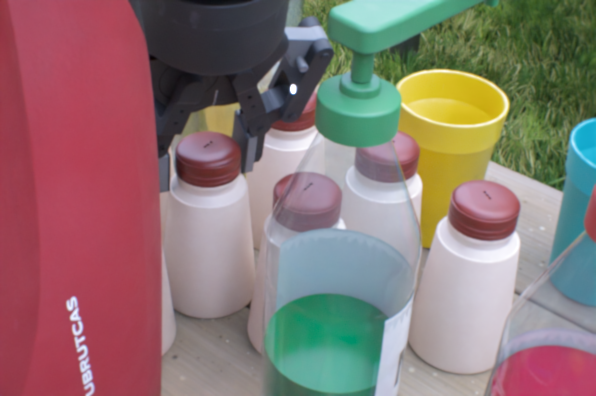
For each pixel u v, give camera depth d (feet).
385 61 8.212
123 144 0.765
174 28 1.300
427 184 1.938
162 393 1.668
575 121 7.302
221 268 1.770
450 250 1.628
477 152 1.886
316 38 1.555
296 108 1.655
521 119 7.452
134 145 0.783
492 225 1.573
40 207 0.685
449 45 8.333
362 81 1.105
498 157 6.704
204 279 1.776
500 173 2.317
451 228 1.628
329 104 1.104
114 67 0.755
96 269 0.741
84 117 0.718
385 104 1.106
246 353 1.760
